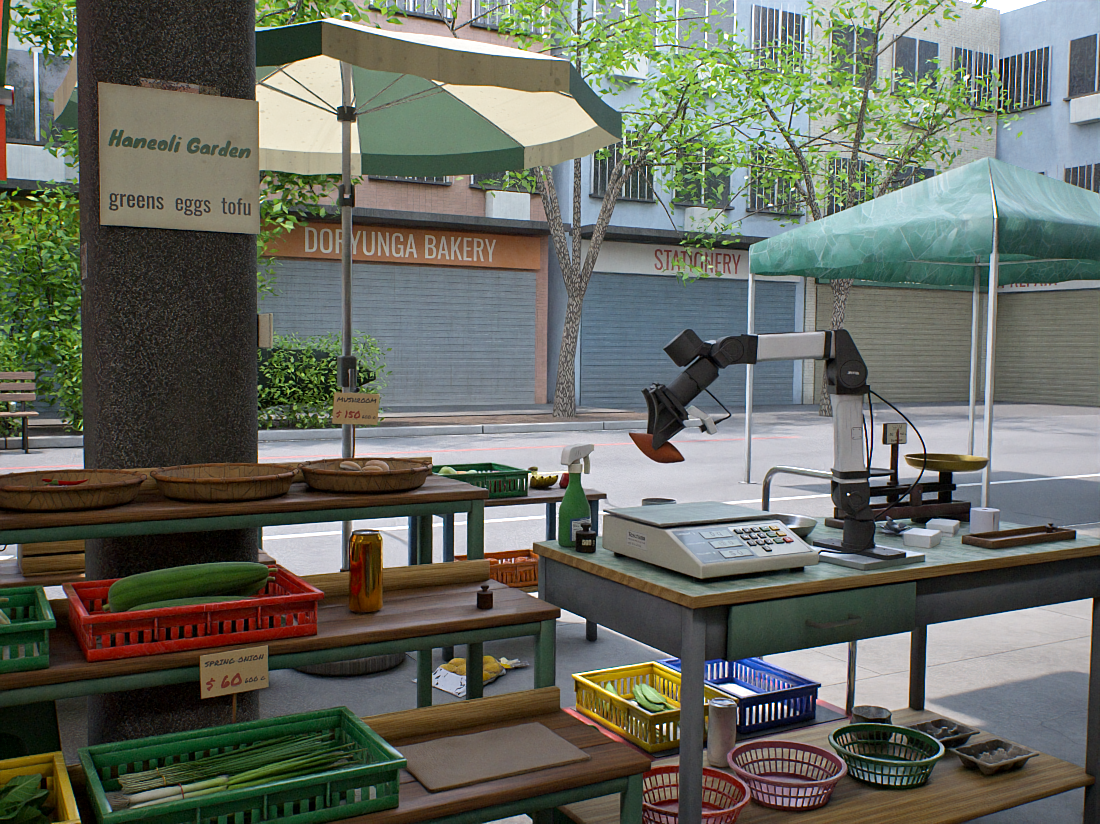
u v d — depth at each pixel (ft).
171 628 5.959
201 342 8.035
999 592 7.755
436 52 10.545
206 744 5.917
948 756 8.832
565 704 12.206
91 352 7.978
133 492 7.013
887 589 7.122
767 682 10.744
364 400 8.469
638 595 6.897
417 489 7.936
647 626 6.816
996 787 8.212
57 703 12.050
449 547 13.736
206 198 7.970
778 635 6.683
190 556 8.090
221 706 8.270
